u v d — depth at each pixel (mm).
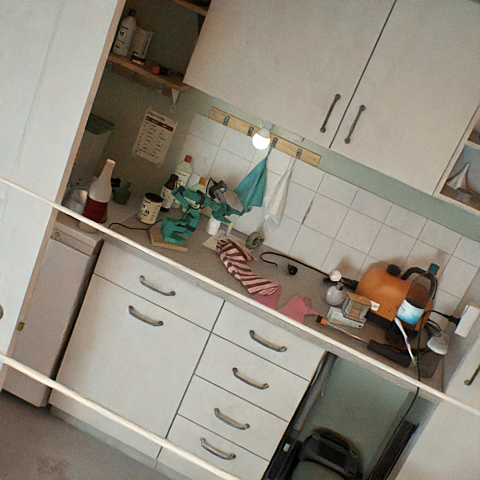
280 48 2688
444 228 3047
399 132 2657
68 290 2892
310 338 2666
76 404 3040
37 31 1630
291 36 2666
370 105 2658
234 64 2748
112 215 3063
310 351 2702
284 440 2859
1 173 1751
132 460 3112
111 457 3081
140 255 2757
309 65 2677
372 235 3135
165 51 3166
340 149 2728
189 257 2855
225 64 2756
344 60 2640
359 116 2679
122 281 2830
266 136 2899
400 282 2913
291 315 2708
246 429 2860
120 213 3112
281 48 2687
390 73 2611
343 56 2637
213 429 2899
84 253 2839
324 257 3216
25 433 3019
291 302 2804
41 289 2923
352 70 2642
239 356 2784
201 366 2838
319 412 3432
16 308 1832
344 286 3178
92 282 2865
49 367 3013
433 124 2619
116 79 3258
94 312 2899
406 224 3084
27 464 2874
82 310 2911
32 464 2884
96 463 3018
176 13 3110
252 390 2808
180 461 2980
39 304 2945
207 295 2751
